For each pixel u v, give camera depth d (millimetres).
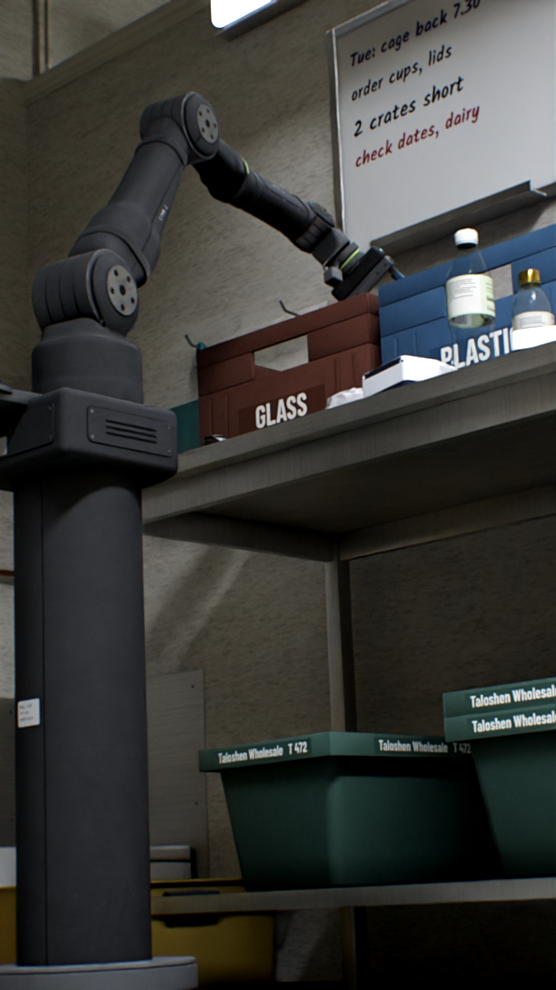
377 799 2636
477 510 3012
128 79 3953
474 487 2915
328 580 3227
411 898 2319
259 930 3188
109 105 3990
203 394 3093
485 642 3043
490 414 2343
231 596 3503
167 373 3729
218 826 3446
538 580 2980
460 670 3073
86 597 2258
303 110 3537
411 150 3298
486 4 3213
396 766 2667
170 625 3620
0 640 3879
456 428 2381
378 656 3211
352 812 2599
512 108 3138
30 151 4185
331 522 3136
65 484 2288
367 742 2609
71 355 2351
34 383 2387
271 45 3630
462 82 3229
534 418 2309
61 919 2170
